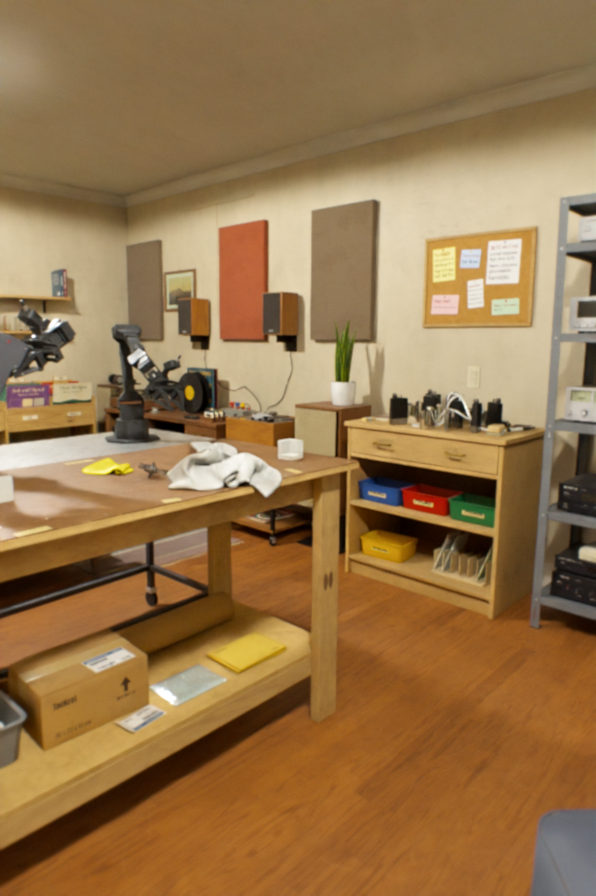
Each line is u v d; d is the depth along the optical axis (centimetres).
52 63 263.8
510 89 286.4
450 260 323.0
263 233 410.0
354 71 272.5
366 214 352.0
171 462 186.7
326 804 162.6
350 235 361.4
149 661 189.9
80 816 157.1
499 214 303.4
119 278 526.6
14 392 431.0
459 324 323.4
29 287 471.2
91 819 156.1
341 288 370.5
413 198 335.2
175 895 134.3
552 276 289.4
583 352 283.8
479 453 269.6
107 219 511.8
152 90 294.3
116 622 268.8
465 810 160.4
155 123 340.0
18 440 478.9
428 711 204.9
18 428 436.5
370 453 310.6
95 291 511.8
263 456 197.6
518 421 309.2
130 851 146.2
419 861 144.0
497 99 294.6
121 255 525.3
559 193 282.6
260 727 195.9
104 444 230.9
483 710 205.4
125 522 131.7
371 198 353.8
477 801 163.6
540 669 231.5
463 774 174.3
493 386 316.2
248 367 441.6
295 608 285.1
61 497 143.9
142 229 511.9
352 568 330.3
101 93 297.5
